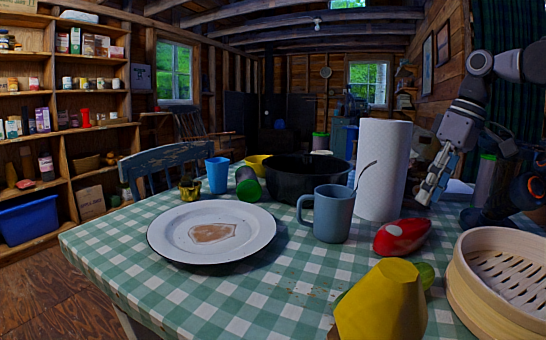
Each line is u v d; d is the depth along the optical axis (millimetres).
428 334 202
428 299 255
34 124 1439
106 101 2116
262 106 5120
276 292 301
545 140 486
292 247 412
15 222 1187
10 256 1121
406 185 542
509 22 955
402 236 351
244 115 4651
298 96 4709
